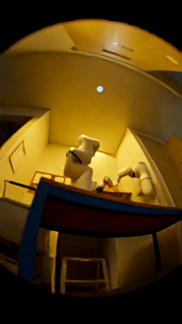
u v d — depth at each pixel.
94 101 1.758
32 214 0.175
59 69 1.350
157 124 1.990
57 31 0.379
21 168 1.164
